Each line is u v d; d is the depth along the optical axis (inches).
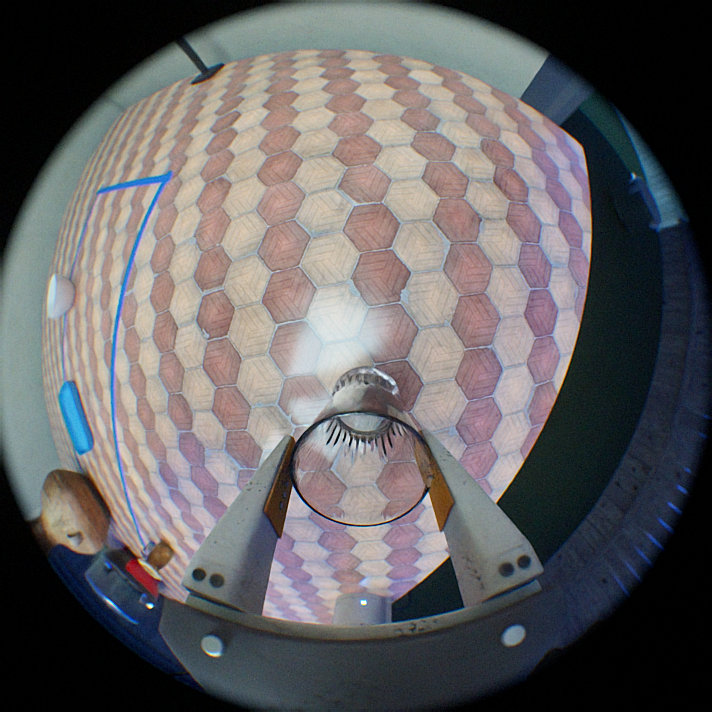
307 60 5.85
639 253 29.05
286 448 4.26
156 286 8.49
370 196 7.40
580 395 38.18
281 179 7.49
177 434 9.44
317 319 8.17
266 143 7.21
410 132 6.75
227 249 8.04
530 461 41.22
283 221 7.75
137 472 10.46
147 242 8.22
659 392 28.97
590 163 26.81
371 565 9.75
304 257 7.90
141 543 12.79
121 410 9.79
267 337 8.39
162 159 7.44
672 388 22.63
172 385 9.06
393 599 10.34
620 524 24.77
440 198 7.20
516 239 7.14
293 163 7.34
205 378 8.84
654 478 19.68
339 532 9.46
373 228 7.59
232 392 8.81
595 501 41.59
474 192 7.01
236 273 8.15
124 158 7.38
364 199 7.44
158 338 8.82
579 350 36.93
